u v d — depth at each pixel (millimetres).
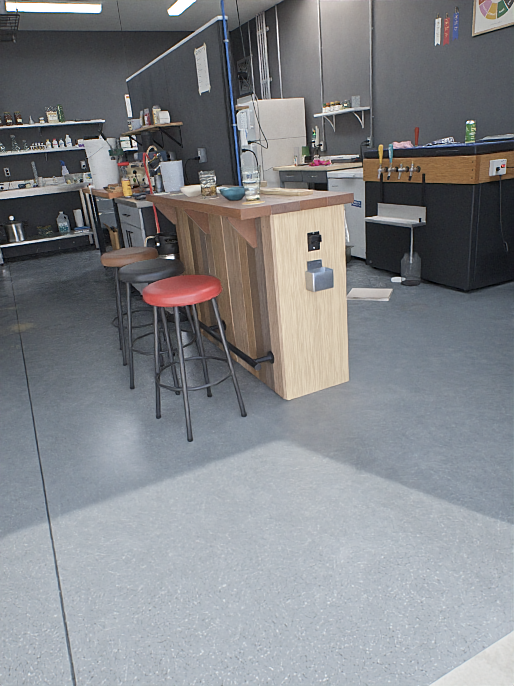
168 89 4373
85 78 6973
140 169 5217
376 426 2172
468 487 1753
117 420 2425
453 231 3741
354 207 4946
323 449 2045
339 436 2124
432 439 2044
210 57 3476
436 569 1438
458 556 1475
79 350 3377
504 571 1411
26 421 2497
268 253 2235
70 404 2630
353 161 5429
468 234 3625
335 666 1199
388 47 4895
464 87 4242
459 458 1911
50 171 7105
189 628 1330
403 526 1606
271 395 2526
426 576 1418
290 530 1634
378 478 1842
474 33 4027
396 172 4114
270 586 1433
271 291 2297
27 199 7078
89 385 2833
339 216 2295
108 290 4865
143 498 1853
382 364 2753
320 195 2248
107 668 1245
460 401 2307
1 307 4618
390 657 1208
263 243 2256
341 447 2047
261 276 2359
